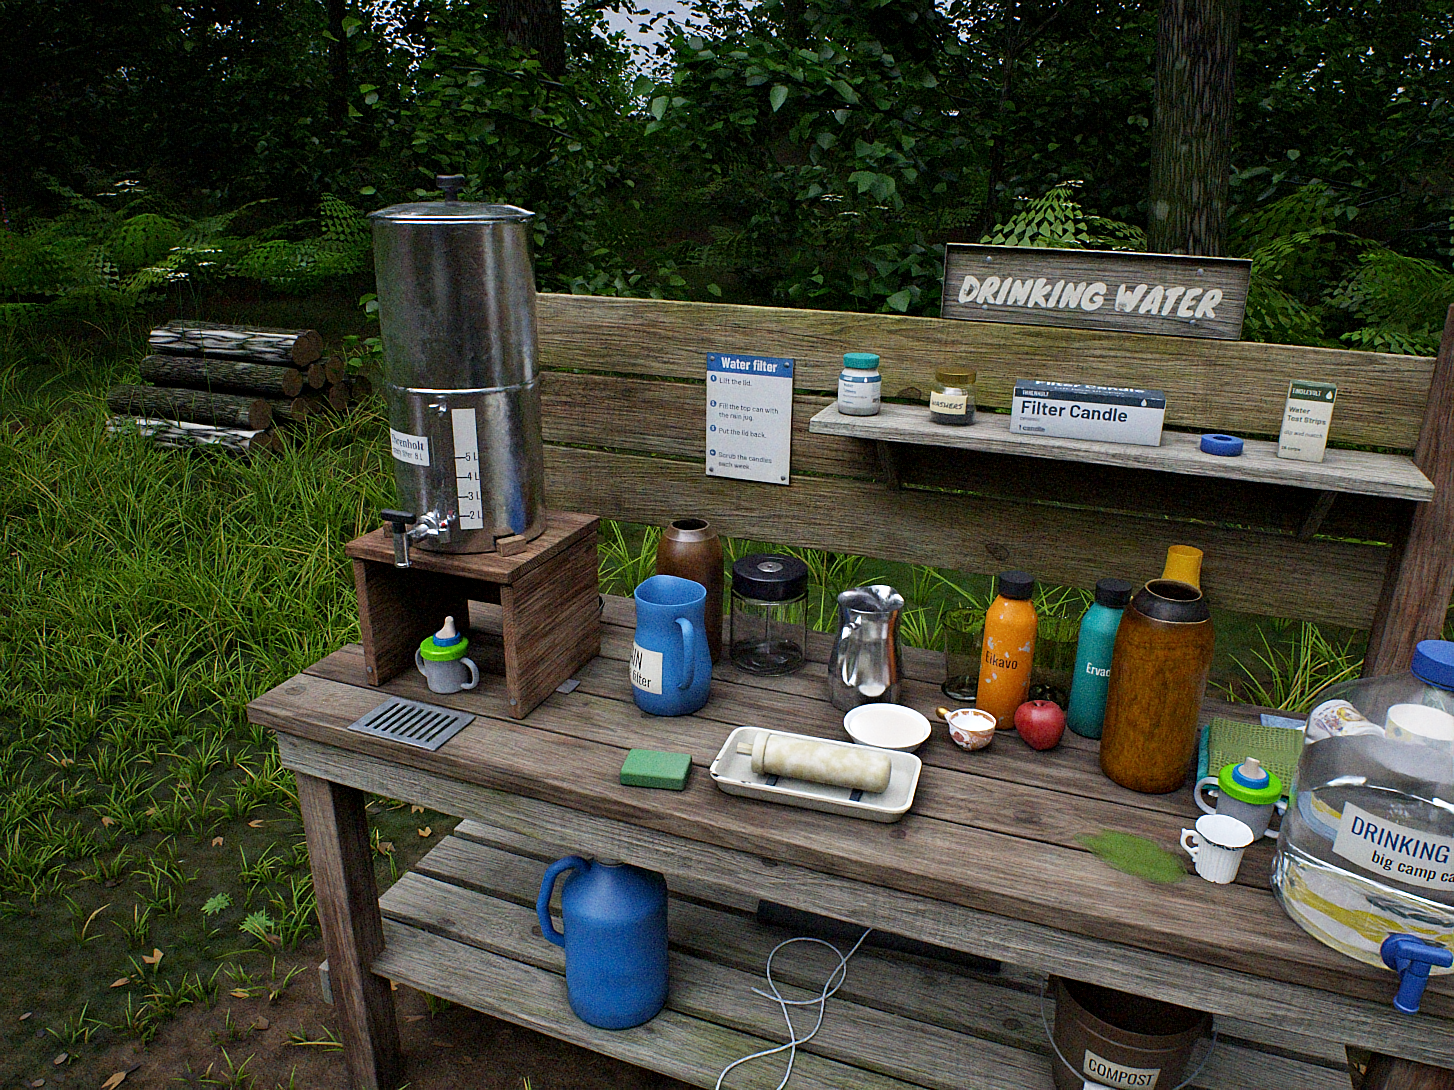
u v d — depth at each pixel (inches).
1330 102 350.70
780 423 66.02
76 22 430.52
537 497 58.95
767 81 199.71
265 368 220.15
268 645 137.68
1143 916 43.43
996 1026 62.75
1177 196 188.46
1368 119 342.01
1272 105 344.72
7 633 136.85
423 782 56.49
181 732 115.89
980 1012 63.84
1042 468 61.11
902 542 65.86
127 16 370.33
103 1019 75.97
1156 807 51.11
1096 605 55.73
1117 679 51.85
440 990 64.95
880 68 206.88
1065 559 62.36
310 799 61.97
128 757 110.63
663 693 58.27
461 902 72.83
